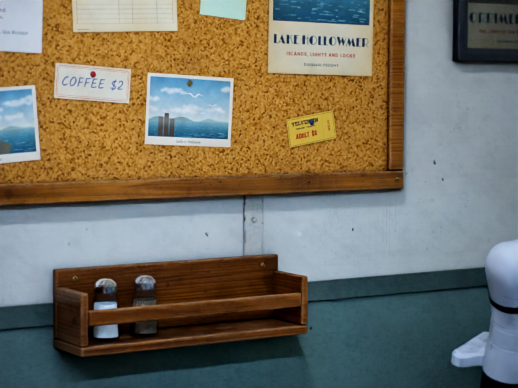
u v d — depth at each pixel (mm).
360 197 2399
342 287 2386
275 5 2271
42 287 2107
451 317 2519
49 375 2122
